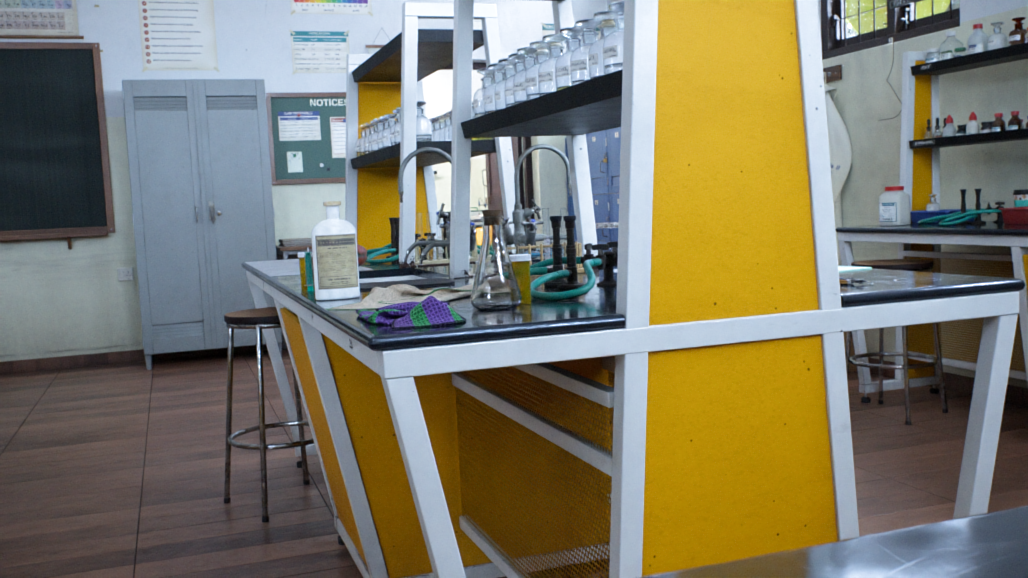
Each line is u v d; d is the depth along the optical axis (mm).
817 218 1612
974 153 4487
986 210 4059
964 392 4646
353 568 2756
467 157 2413
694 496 1581
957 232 3783
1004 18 4274
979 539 489
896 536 499
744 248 1580
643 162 1503
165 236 6562
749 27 1556
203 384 5919
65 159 6749
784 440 1629
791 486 1640
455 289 1943
